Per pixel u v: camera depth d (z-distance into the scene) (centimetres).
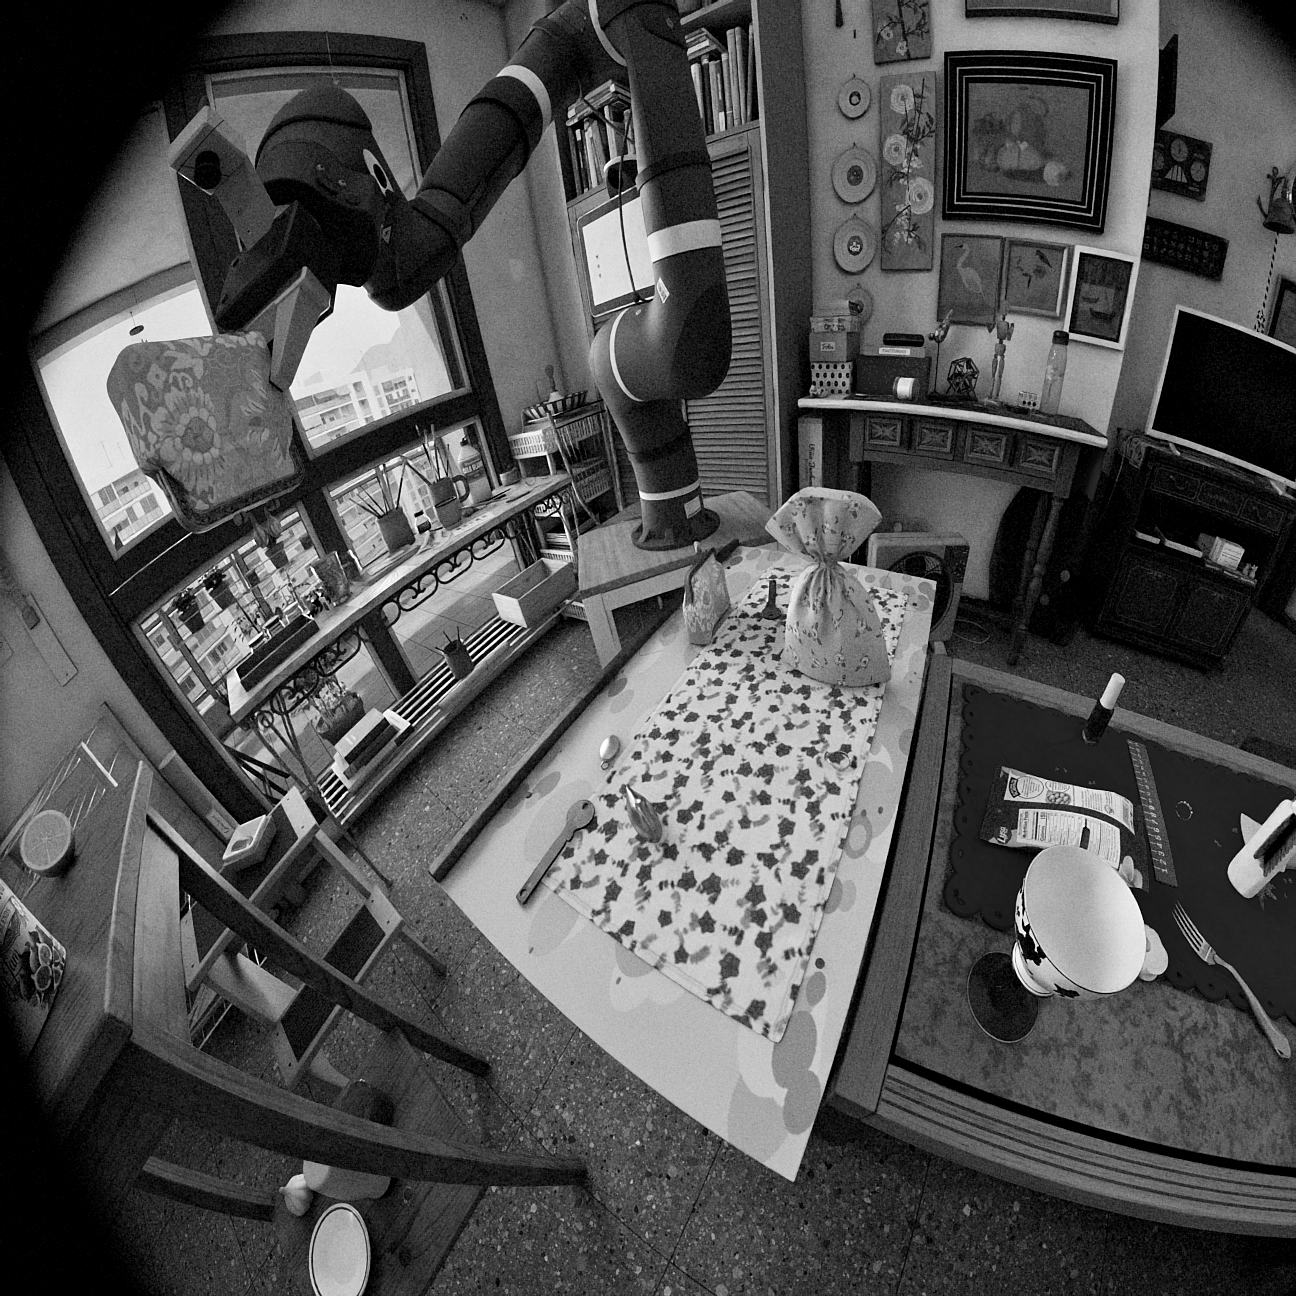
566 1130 67.2
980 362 123.9
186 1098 11.1
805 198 112.8
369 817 126.5
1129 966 18.5
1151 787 39.3
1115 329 93.6
